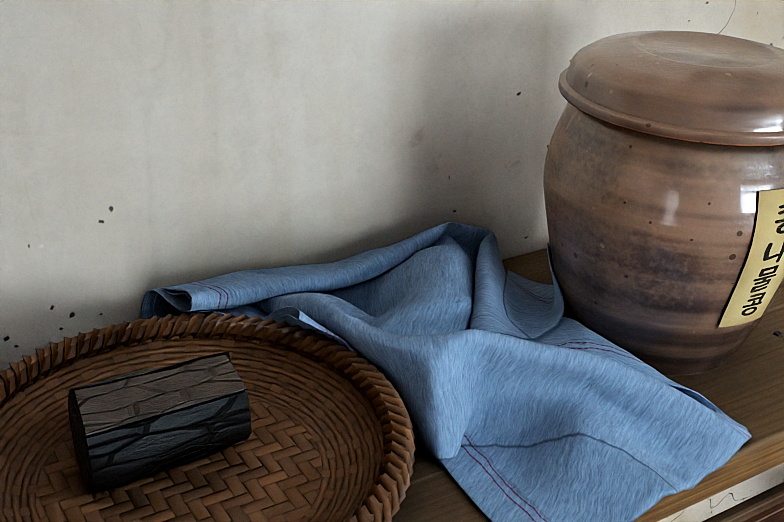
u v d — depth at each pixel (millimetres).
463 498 459
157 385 441
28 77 481
